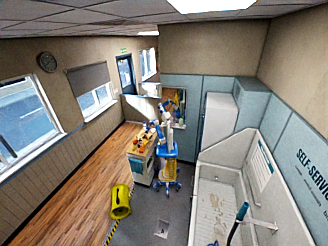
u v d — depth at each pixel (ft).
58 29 5.230
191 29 6.169
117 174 10.126
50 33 6.401
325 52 2.548
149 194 8.712
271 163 3.972
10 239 6.554
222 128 5.971
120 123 15.855
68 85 9.100
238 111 5.370
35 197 7.684
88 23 4.681
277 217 3.362
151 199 8.430
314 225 2.380
